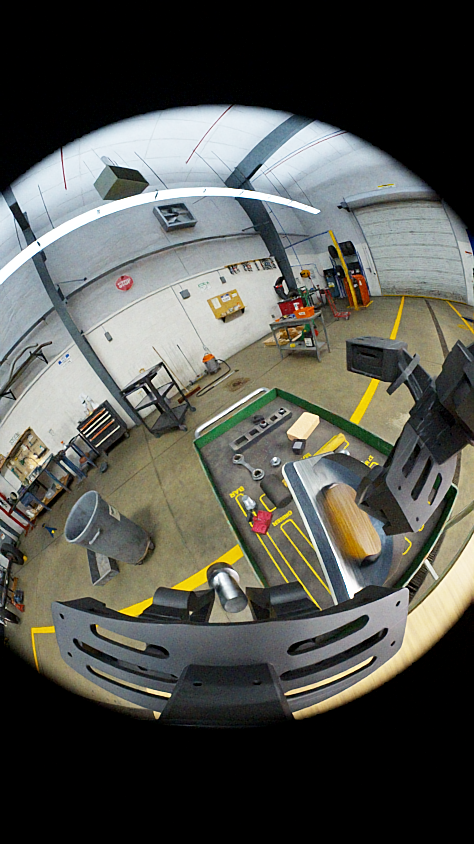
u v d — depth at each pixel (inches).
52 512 105.45
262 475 19.95
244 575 33.60
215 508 55.66
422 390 2.63
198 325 166.20
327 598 6.99
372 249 121.74
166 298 141.65
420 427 2.69
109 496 87.93
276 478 17.17
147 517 64.06
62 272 82.95
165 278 138.18
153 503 69.60
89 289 105.97
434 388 2.09
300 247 197.85
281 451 22.01
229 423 30.67
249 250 164.89
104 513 38.79
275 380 105.57
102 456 144.46
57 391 116.18
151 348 151.50
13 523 95.04
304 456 19.61
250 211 131.40
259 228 150.60
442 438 1.98
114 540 37.41
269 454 22.61
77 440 137.22
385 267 127.87
